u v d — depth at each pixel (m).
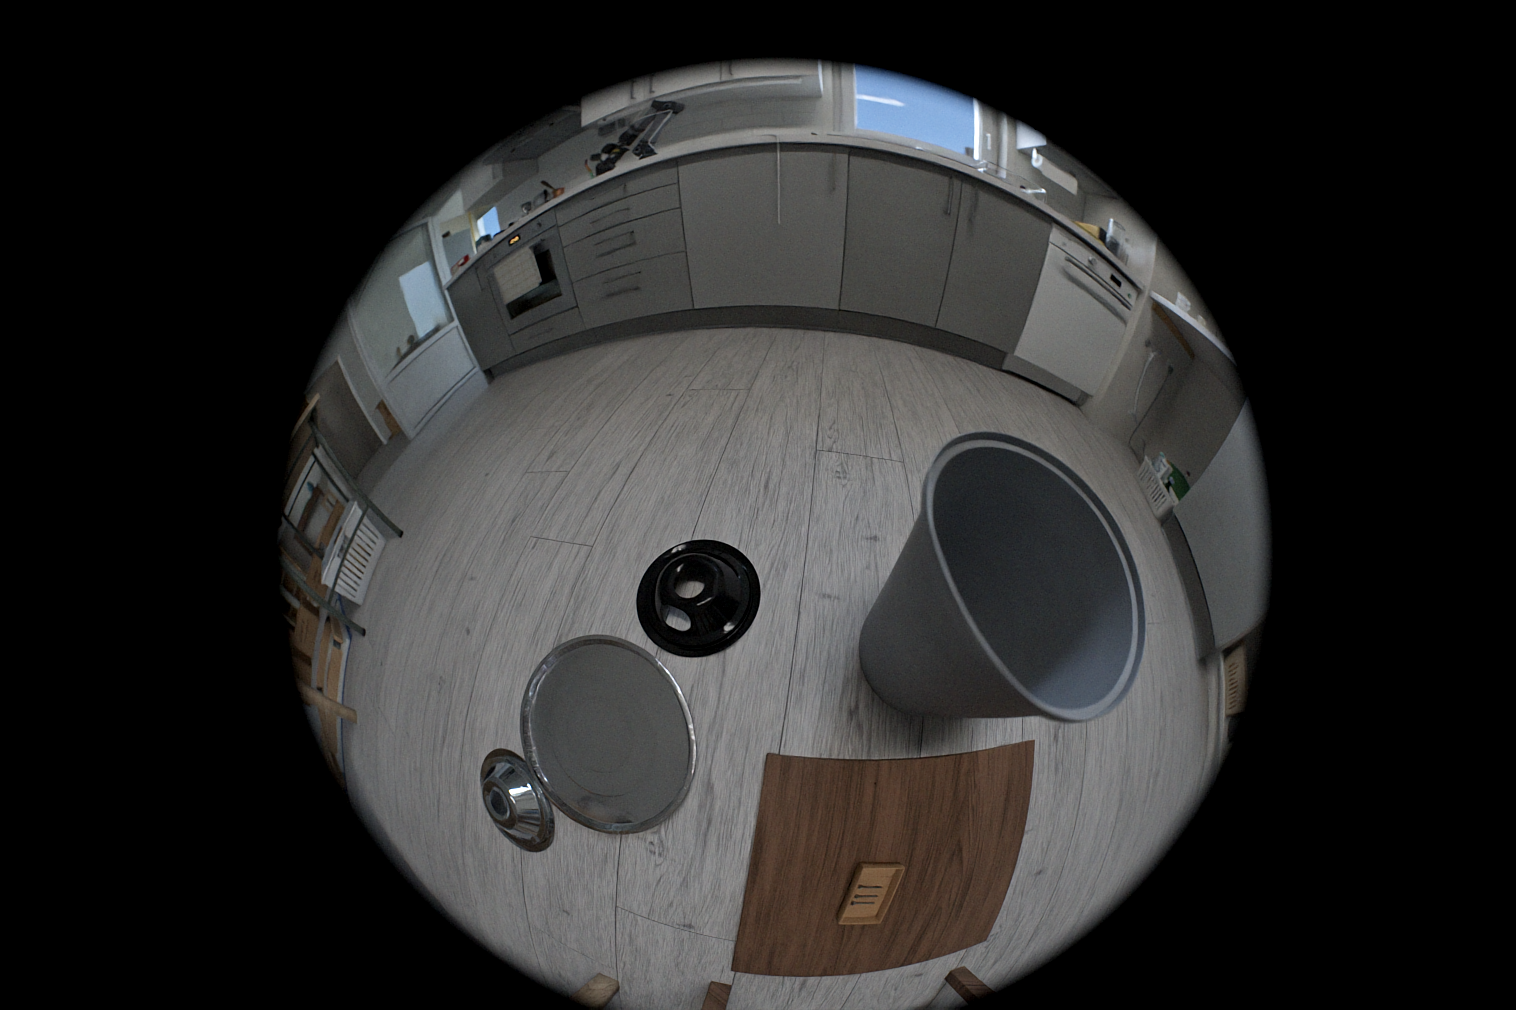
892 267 0.718
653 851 0.245
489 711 0.322
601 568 0.476
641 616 0.429
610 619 0.428
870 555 0.484
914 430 0.668
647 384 0.822
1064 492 0.211
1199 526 0.275
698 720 0.355
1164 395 0.450
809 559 0.481
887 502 0.543
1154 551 0.468
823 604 0.441
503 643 0.393
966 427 0.693
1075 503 0.204
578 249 0.642
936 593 0.167
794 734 0.346
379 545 0.495
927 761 0.299
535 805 0.243
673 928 0.162
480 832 0.178
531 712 0.336
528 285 0.694
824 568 0.473
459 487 0.641
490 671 0.362
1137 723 0.238
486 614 0.420
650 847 0.248
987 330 0.812
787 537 0.504
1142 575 0.428
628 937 0.131
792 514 0.529
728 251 0.746
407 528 0.567
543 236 0.517
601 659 0.394
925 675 0.208
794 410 0.702
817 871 0.225
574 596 0.448
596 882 0.194
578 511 0.547
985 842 0.211
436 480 0.694
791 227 0.642
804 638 0.415
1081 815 0.183
